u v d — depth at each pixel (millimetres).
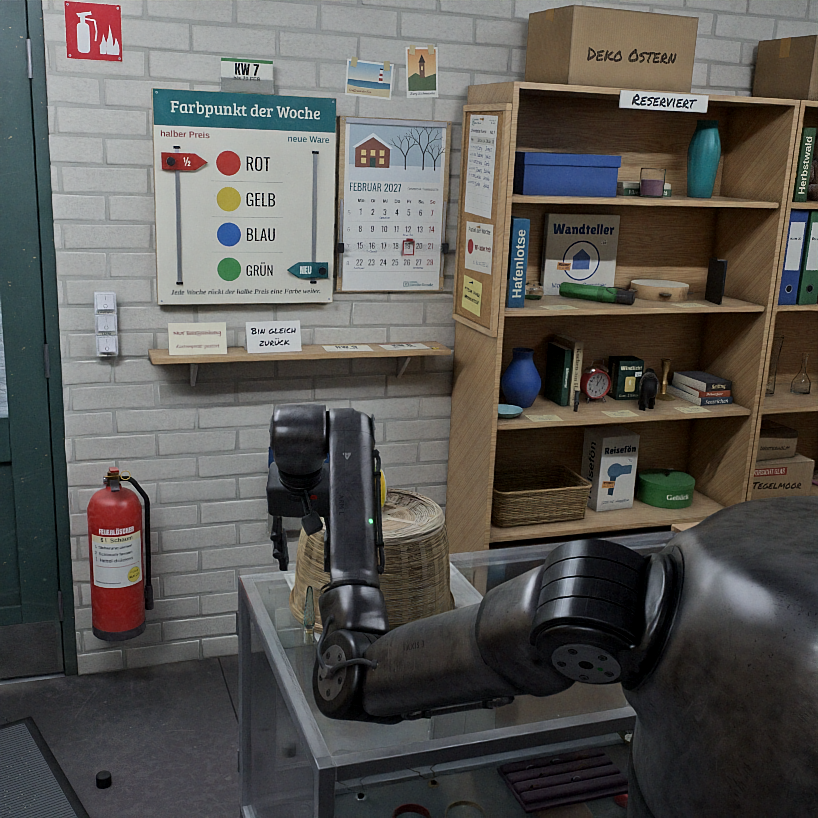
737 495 3526
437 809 2039
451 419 3423
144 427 3105
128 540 2998
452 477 3442
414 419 3406
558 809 2027
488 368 3104
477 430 3212
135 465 3127
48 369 2970
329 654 1166
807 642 718
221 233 2991
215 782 2748
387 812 2023
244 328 3129
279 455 1341
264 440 3247
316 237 3090
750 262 3398
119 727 2980
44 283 2908
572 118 3278
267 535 3338
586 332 3508
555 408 3343
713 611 785
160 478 3165
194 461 3188
